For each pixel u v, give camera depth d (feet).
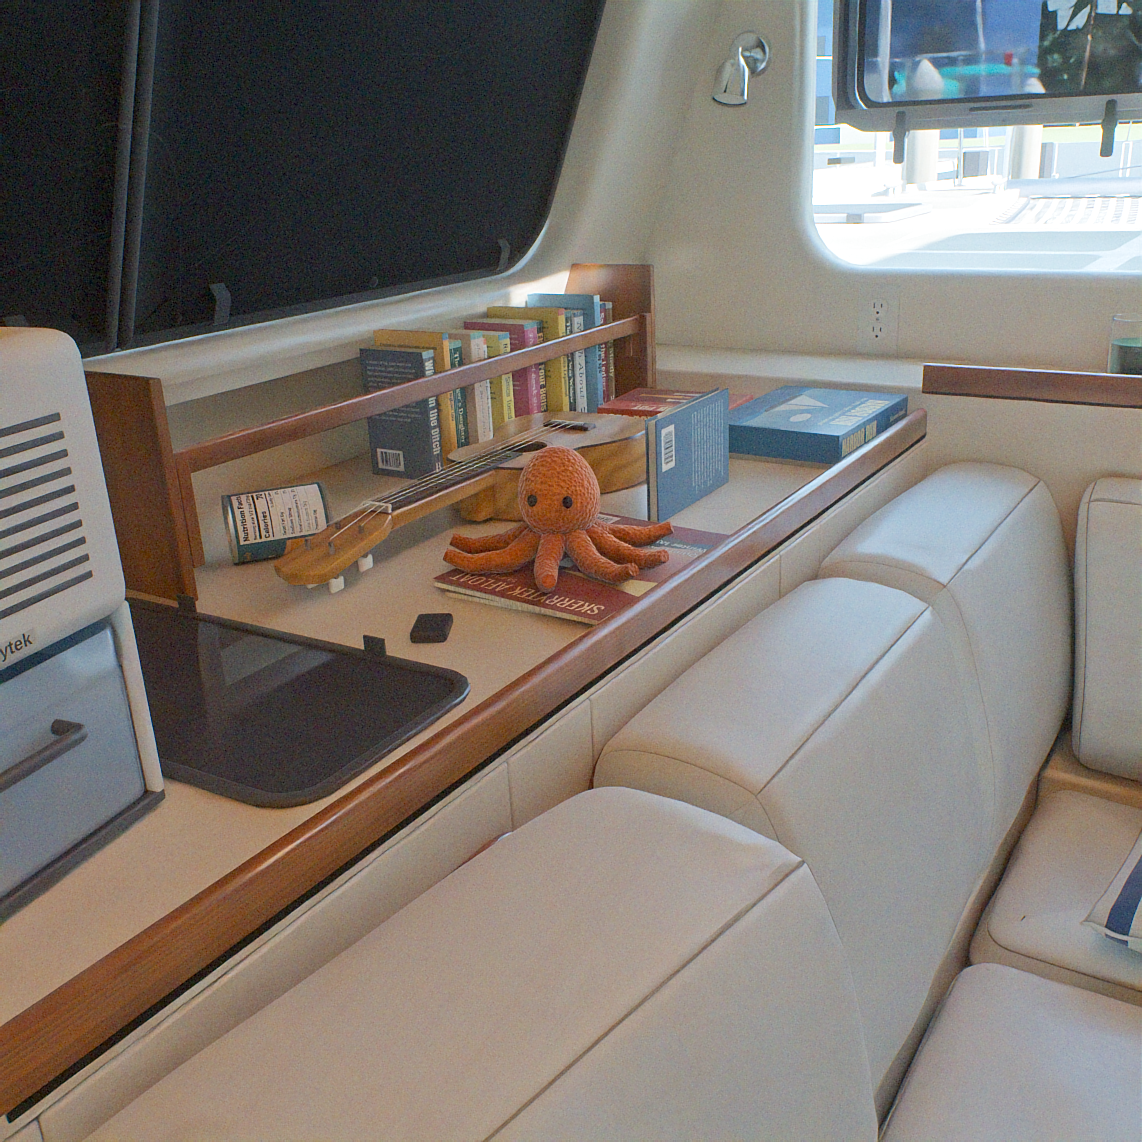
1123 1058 3.633
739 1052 2.157
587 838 2.485
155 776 2.633
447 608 3.728
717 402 4.688
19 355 2.153
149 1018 2.063
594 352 5.995
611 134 6.025
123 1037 2.020
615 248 6.658
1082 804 4.998
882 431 5.375
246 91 4.199
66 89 3.621
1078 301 5.767
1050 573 5.048
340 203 4.902
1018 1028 3.770
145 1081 2.077
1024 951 4.243
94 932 2.246
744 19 6.219
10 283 3.805
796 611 3.814
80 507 2.312
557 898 2.289
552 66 5.635
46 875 2.364
